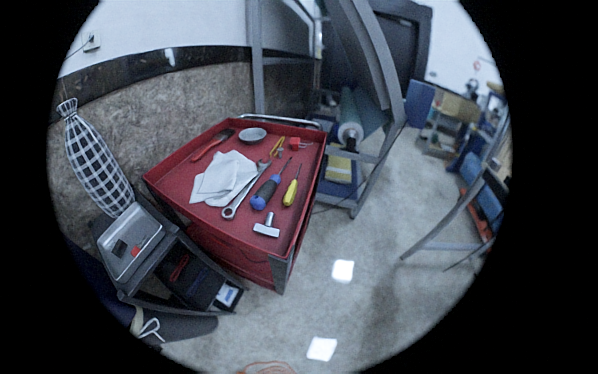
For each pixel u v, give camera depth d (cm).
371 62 53.3
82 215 15.5
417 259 64.0
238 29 59.3
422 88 41.8
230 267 63.9
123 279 10.7
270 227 25.7
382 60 47.9
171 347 25.2
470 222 67.7
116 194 19.0
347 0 41.8
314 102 306.9
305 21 153.0
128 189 22.9
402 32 191.7
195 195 32.5
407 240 78.4
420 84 42.6
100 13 10.4
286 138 55.4
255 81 75.2
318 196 102.5
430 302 36.0
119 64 20.2
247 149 49.5
